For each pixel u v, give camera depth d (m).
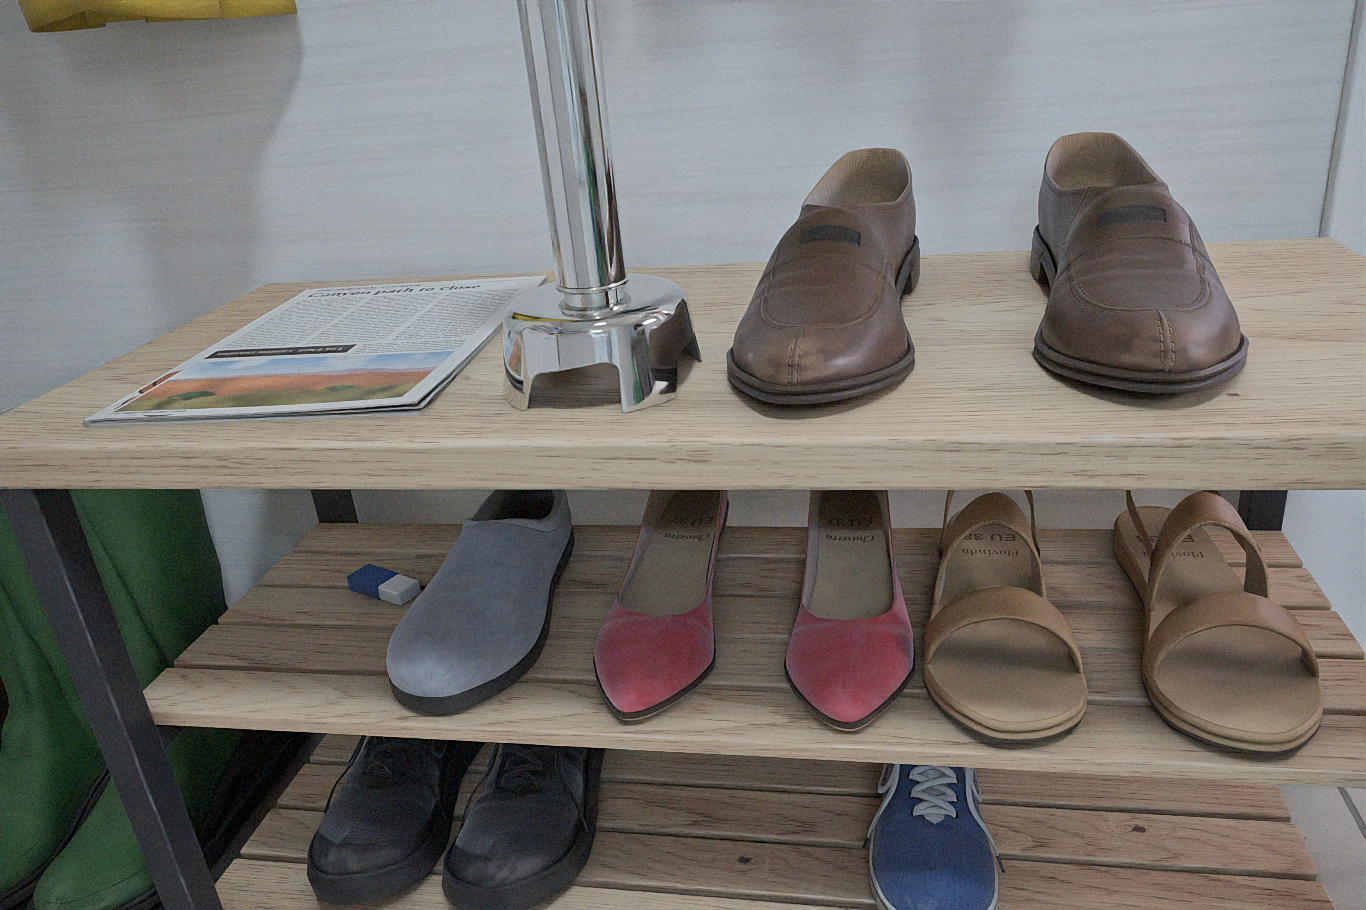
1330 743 0.561
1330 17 0.677
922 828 0.704
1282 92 0.700
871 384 0.504
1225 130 0.716
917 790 0.720
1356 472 0.438
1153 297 0.493
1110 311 0.491
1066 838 0.748
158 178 0.877
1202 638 0.634
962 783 0.726
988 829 0.763
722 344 0.614
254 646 0.746
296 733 1.009
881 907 0.690
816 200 0.678
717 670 0.670
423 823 0.776
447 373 0.592
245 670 0.728
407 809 0.774
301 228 0.872
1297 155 0.714
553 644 0.714
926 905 0.655
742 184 0.791
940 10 0.716
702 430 0.497
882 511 0.761
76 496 0.826
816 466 0.482
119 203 0.894
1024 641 0.648
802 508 0.897
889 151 0.701
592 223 0.523
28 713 0.922
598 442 0.498
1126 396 0.488
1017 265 0.715
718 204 0.800
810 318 0.515
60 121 0.871
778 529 0.836
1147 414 0.467
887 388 0.525
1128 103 0.719
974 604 0.623
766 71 0.754
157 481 0.556
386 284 0.813
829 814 0.790
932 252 0.786
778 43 0.744
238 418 0.567
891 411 0.497
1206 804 0.766
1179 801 0.771
